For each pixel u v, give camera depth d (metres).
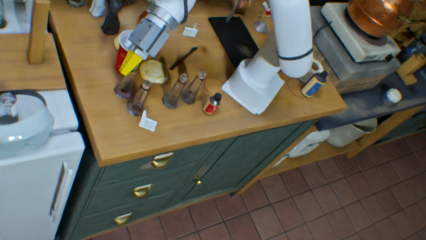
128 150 0.956
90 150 1.020
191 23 1.307
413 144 2.968
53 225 1.331
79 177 1.149
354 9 1.497
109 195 1.243
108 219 1.461
